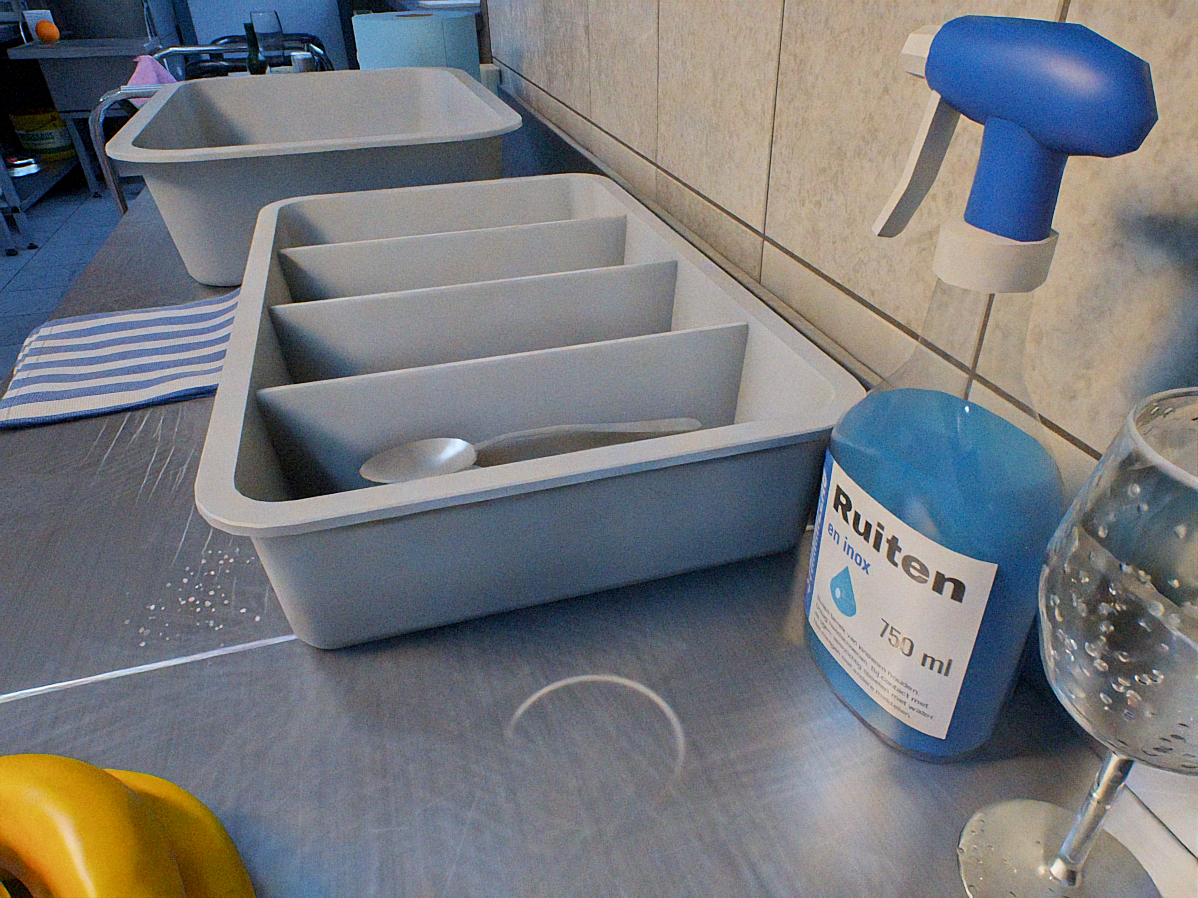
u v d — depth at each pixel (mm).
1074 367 363
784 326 487
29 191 3954
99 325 732
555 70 1165
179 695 383
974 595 291
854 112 489
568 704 374
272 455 442
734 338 506
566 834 320
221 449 378
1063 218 355
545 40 1192
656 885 302
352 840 320
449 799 334
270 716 371
